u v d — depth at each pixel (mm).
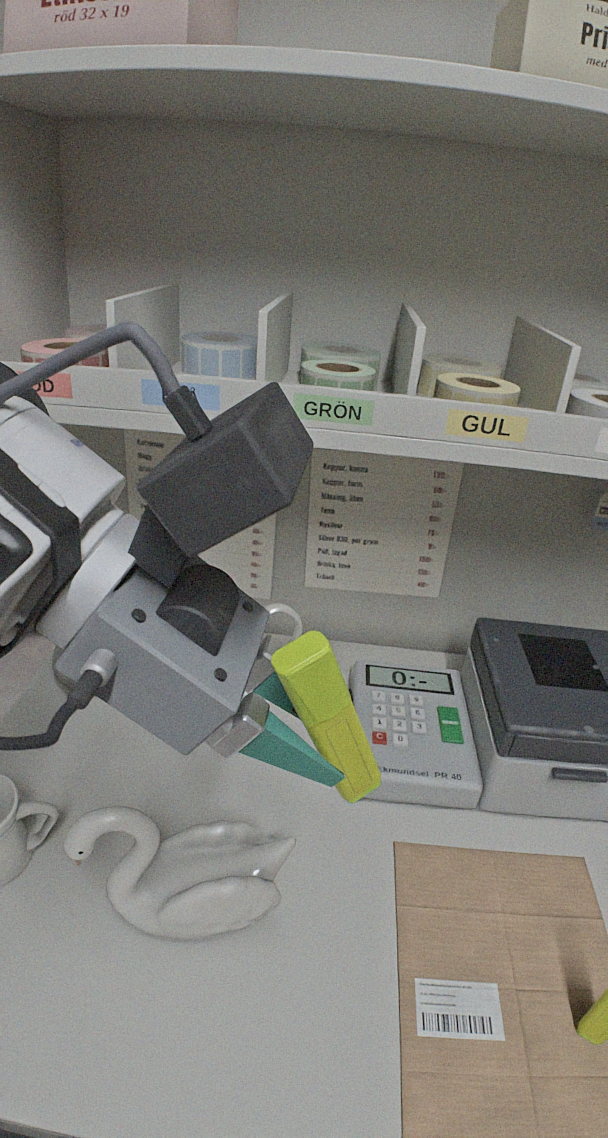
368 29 537
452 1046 462
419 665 904
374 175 611
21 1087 408
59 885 560
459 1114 417
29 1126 386
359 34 540
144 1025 461
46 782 664
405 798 665
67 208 644
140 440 792
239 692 252
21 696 777
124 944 519
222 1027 467
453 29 531
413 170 606
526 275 652
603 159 566
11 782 557
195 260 669
